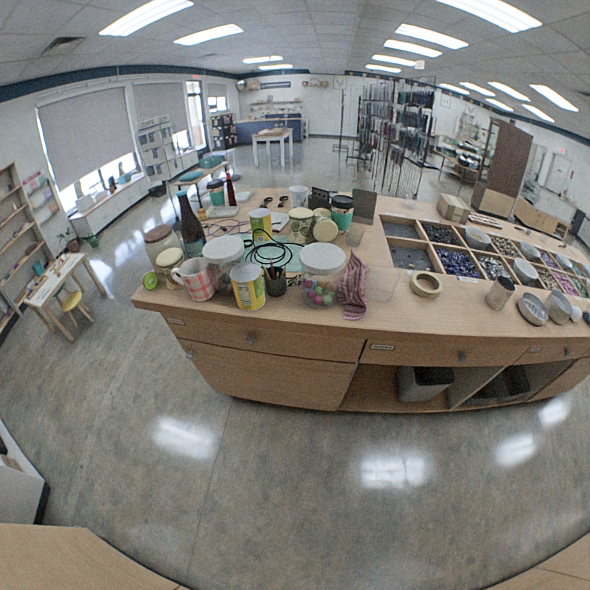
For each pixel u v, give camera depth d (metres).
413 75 5.317
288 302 0.615
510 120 5.279
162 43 2.071
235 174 4.490
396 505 0.797
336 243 0.814
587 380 0.931
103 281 2.100
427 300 0.608
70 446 0.867
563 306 0.503
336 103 7.626
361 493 0.875
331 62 4.697
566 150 2.929
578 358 0.587
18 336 1.447
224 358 0.857
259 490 0.905
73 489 0.650
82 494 0.653
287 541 0.699
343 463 1.004
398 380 1.178
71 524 0.453
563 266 0.752
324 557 0.623
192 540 0.651
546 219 2.741
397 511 0.771
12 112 0.813
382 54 3.664
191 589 0.401
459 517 0.648
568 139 2.662
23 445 0.688
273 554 0.640
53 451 0.785
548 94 1.540
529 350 0.580
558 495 0.423
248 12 1.667
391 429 1.117
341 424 1.165
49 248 2.119
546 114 2.623
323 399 1.004
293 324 0.576
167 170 2.274
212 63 4.476
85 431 0.984
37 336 1.492
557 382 0.755
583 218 2.922
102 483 0.765
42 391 1.095
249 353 0.792
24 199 1.533
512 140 2.201
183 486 0.879
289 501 0.865
